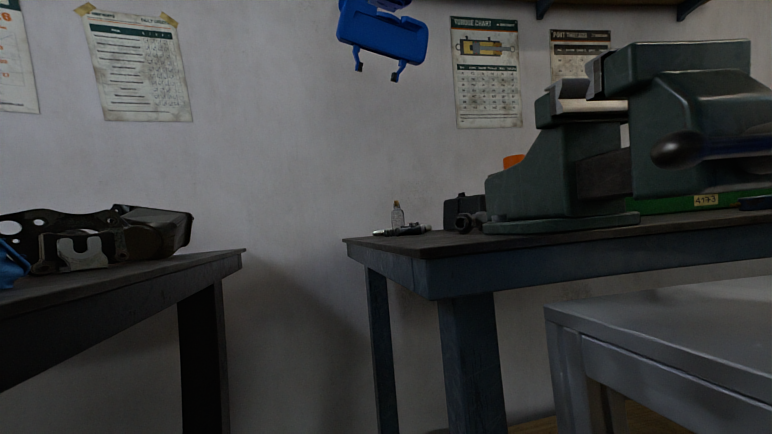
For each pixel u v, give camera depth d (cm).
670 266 43.1
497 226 44.9
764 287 34.2
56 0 92.8
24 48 90.7
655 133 29.0
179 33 99.3
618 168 33.7
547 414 130.6
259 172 104.0
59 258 46.8
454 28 122.7
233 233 101.7
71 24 93.3
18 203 89.6
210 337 82.2
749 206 57.8
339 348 109.7
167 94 97.8
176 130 98.4
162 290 44.2
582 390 28.7
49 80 91.8
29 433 89.9
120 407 94.2
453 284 35.3
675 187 27.9
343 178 111.1
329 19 110.9
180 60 98.9
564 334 30.8
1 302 21.9
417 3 119.3
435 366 118.8
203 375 81.8
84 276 37.4
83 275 39.3
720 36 155.8
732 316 26.3
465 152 123.6
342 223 110.7
